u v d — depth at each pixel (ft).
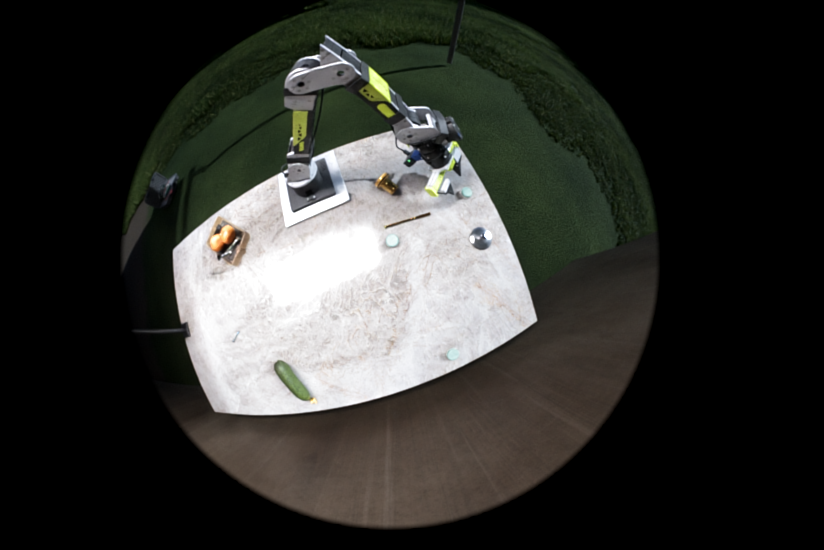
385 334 1.759
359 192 1.986
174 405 1.470
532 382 1.170
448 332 1.757
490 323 1.763
